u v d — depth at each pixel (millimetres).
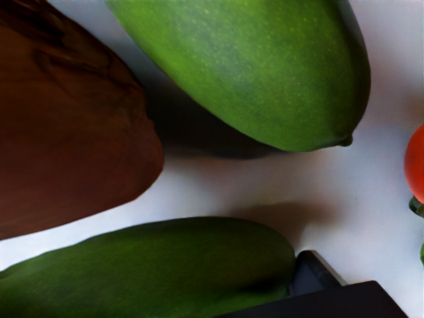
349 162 132
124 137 64
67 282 67
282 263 97
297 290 106
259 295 86
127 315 67
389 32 117
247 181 114
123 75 64
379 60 119
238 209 117
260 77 58
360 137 129
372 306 63
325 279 90
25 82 51
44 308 65
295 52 57
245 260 84
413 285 204
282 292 99
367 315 59
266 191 119
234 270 81
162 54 59
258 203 119
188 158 102
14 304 65
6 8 56
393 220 164
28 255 99
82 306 66
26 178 53
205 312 75
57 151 54
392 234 169
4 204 54
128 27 59
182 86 65
